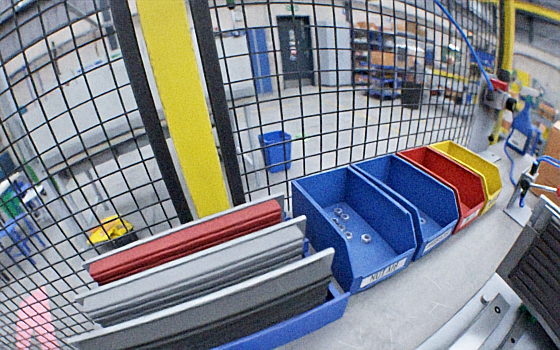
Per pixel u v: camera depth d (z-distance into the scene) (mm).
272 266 233
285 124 3388
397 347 211
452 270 263
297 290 180
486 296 204
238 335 196
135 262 230
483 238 288
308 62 5603
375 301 259
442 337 195
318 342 236
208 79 293
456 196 281
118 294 194
